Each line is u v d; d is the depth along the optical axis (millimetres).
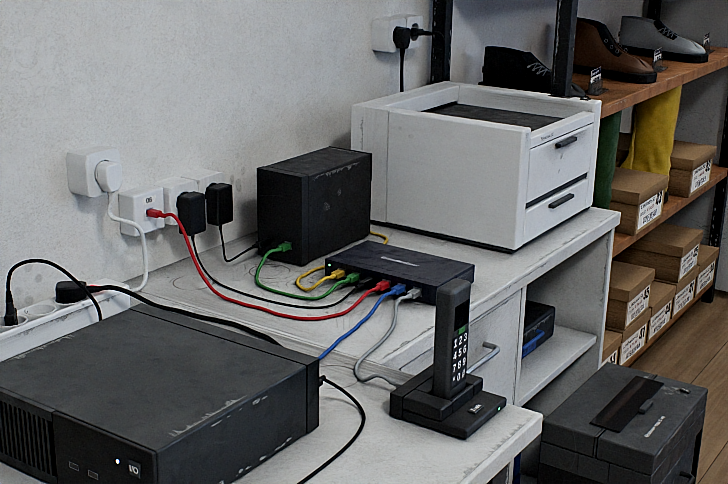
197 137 1839
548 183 1982
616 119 2638
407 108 2107
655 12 3564
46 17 1520
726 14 3507
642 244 3301
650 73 2780
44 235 1595
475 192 1928
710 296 3713
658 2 3552
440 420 1272
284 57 2000
